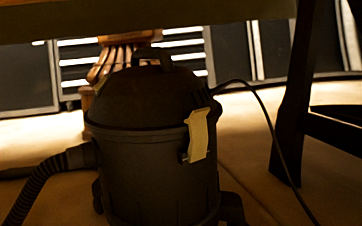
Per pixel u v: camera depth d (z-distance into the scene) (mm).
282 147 740
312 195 686
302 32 725
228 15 1161
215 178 511
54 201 745
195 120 426
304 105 697
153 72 514
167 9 1159
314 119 648
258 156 891
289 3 1181
